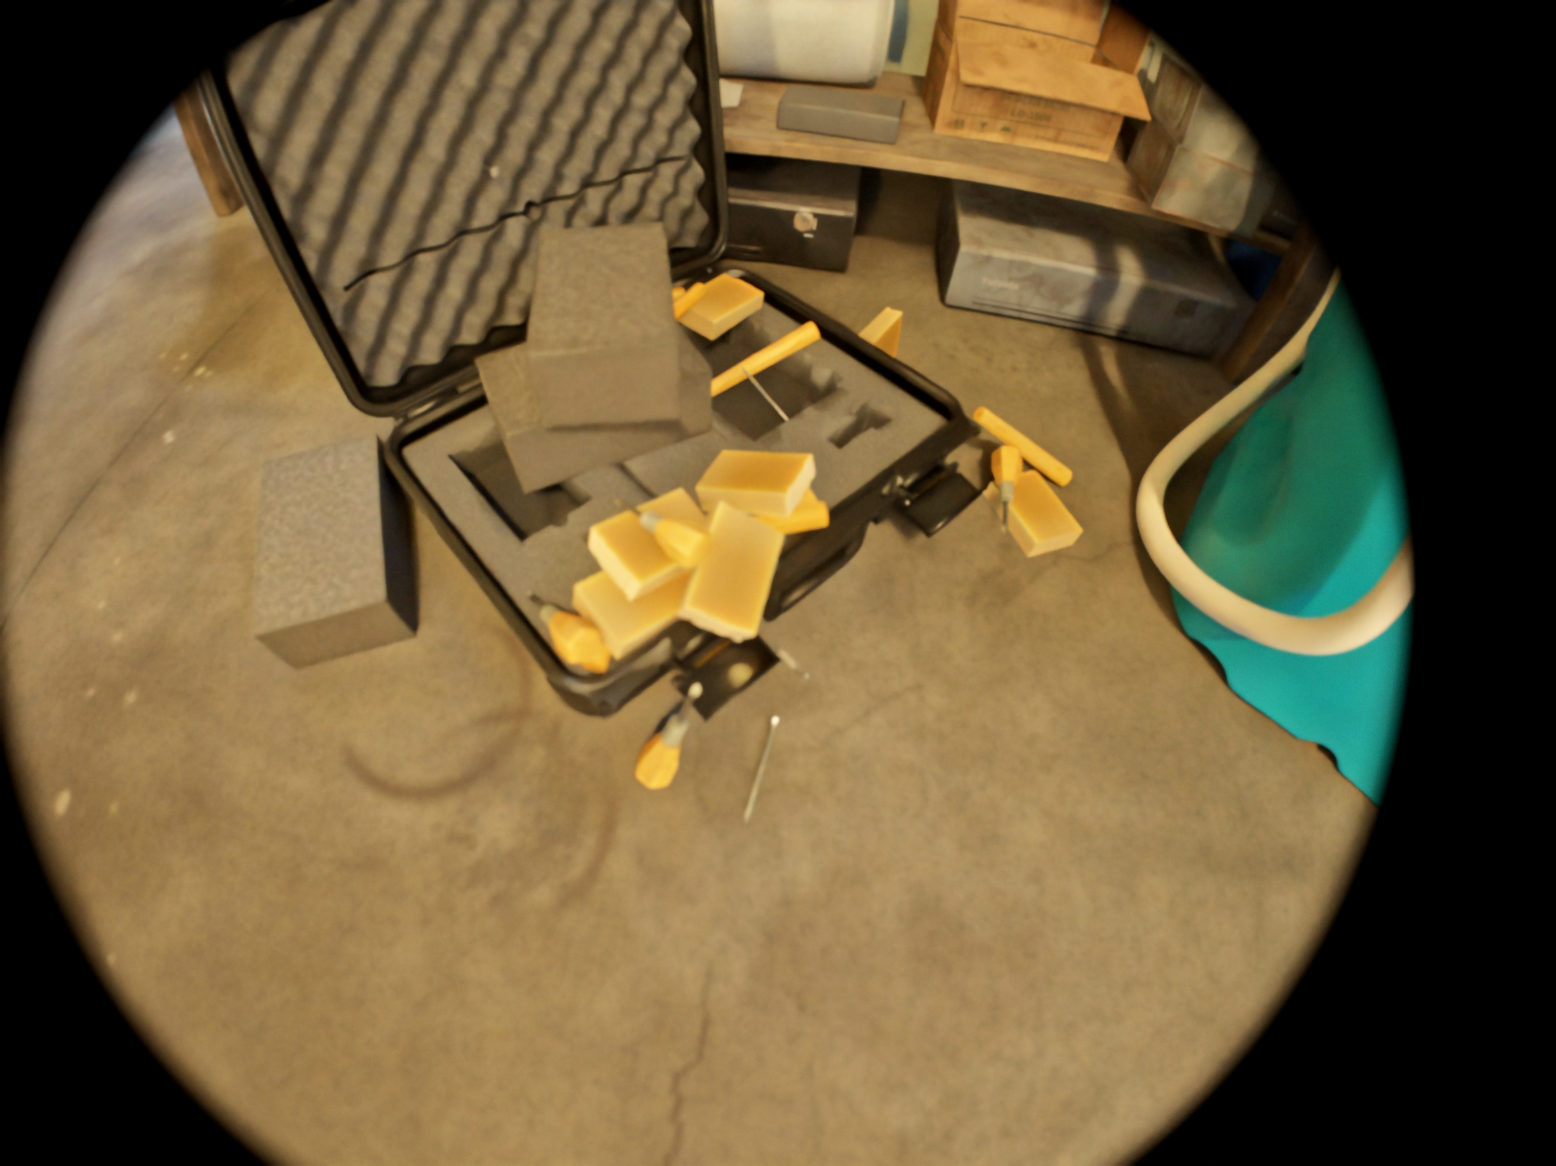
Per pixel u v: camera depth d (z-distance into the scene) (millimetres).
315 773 509
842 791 503
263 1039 394
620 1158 366
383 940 439
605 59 569
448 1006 416
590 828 488
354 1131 366
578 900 458
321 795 498
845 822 490
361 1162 354
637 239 567
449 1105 380
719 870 470
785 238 896
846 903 456
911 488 586
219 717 535
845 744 525
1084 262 785
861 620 592
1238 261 975
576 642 454
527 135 569
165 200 1218
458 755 520
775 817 492
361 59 441
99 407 792
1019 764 513
